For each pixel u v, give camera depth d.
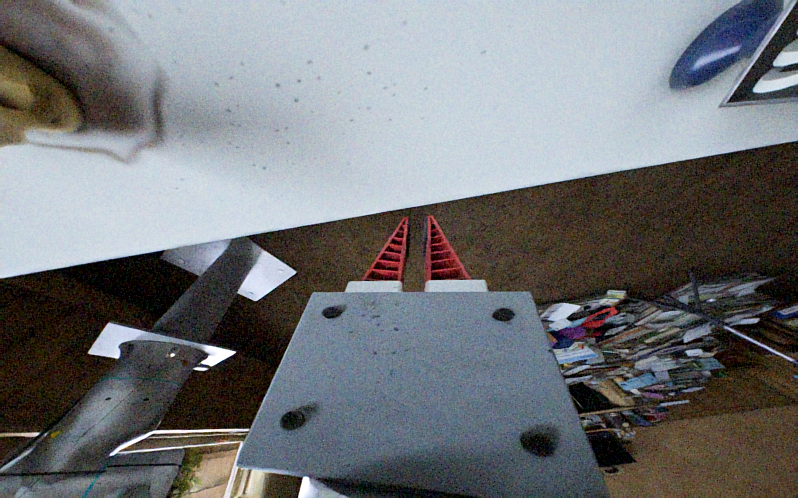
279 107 0.104
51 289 0.714
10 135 0.077
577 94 0.113
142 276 0.808
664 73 0.110
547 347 0.051
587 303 1.399
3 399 0.581
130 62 0.087
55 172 0.115
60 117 0.095
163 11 0.078
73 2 0.074
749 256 1.219
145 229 0.150
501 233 0.835
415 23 0.087
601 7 0.089
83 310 0.783
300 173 0.130
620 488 1.872
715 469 1.877
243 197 0.139
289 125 0.110
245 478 1.308
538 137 0.129
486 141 0.127
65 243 0.152
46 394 0.653
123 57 0.086
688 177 0.715
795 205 0.895
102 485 0.296
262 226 0.158
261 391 1.652
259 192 0.137
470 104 0.111
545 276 1.146
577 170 0.150
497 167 0.141
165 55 0.086
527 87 0.108
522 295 0.061
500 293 0.062
